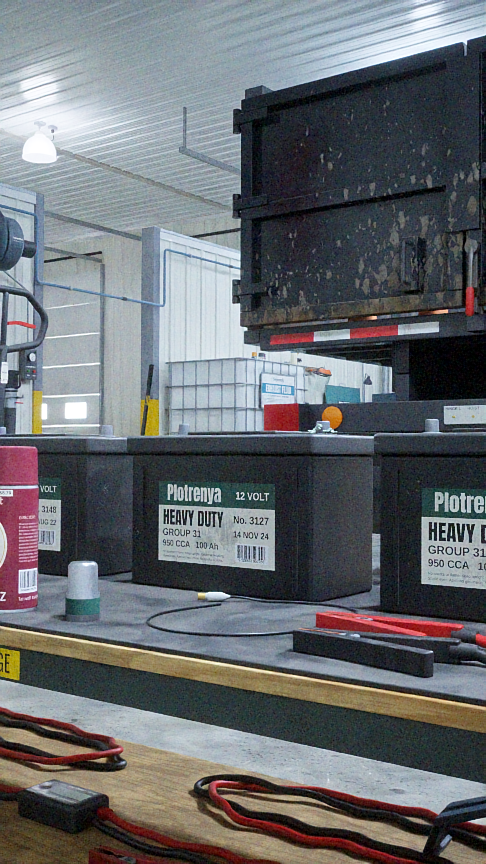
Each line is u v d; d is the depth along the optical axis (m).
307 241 4.687
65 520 1.518
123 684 0.994
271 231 4.814
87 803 1.302
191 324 10.264
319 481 1.262
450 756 0.781
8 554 1.161
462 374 5.011
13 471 1.166
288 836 1.270
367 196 4.444
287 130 4.769
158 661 0.963
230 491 1.326
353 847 1.225
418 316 4.358
